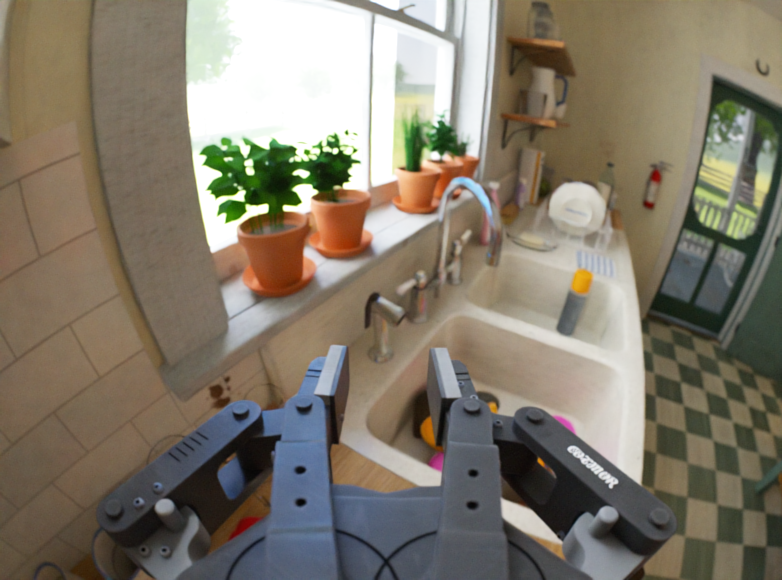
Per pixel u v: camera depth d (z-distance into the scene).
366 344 0.679
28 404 0.169
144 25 0.174
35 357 0.180
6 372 0.146
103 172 0.207
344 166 0.558
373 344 0.647
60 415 0.207
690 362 1.846
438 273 0.786
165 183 0.270
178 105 0.248
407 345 0.682
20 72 0.095
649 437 1.371
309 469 0.063
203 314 0.361
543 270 1.052
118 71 0.177
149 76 0.207
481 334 0.786
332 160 0.528
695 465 1.154
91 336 0.241
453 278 0.889
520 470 0.088
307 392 0.106
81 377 0.233
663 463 1.216
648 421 1.464
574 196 1.133
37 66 0.109
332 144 0.510
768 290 1.481
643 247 2.100
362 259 0.585
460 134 1.080
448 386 0.107
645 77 1.553
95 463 0.247
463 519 0.052
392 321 0.569
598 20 1.517
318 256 0.590
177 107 0.248
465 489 0.060
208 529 0.063
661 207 1.901
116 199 0.227
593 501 0.060
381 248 0.626
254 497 0.379
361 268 0.569
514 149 1.494
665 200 1.862
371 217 0.770
